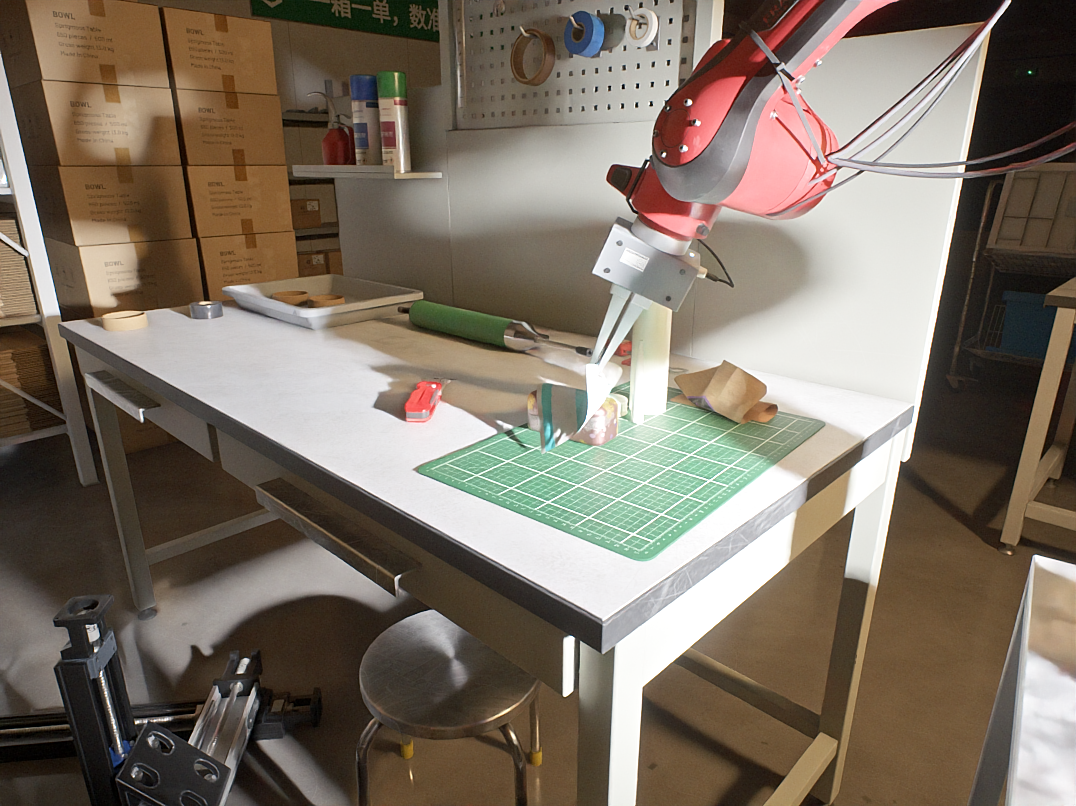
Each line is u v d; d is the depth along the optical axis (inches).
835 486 33.89
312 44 236.09
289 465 33.46
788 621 68.76
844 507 35.63
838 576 76.21
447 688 41.58
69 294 106.94
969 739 54.69
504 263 59.47
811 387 42.15
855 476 35.75
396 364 47.06
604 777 23.98
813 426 35.68
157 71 99.41
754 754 53.33
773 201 24.10
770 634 66.87
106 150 97.43
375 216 70.81
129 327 56.71
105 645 40.02
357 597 72.64
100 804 41.33
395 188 67.44
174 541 70.20
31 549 81.73
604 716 23.20
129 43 96.20
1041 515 76.99
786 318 43.30
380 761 52.74
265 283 66.96
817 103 39.07
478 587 25.63
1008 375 147.81
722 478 29.83
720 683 52.02
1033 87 695.77
